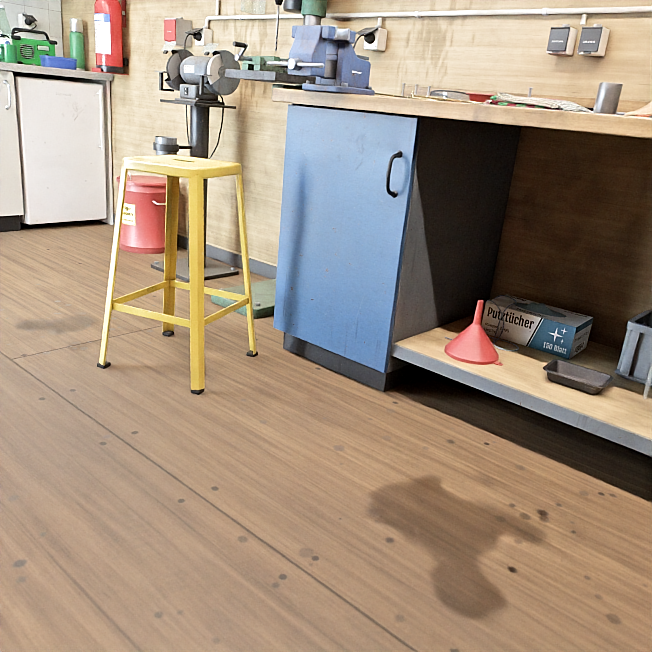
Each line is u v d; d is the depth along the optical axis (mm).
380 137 1783
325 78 1844
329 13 2594
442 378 2165
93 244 3506
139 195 3301
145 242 3390
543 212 2183
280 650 1036
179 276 3009
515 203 2244
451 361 1829
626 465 1713
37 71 3404
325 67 1760
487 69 2215
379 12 2436
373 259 1885
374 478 1542
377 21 2471
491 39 2184
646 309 2023
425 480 1554
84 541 1239
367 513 1406
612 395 1700
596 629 1141
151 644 1024
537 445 1774
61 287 2733
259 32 2896
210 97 2883
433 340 1985
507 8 2127
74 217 3831
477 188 2040
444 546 1323
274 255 3123
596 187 2051
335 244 1973
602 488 1592
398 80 2461
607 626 1151
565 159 2098
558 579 1258
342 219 1934
